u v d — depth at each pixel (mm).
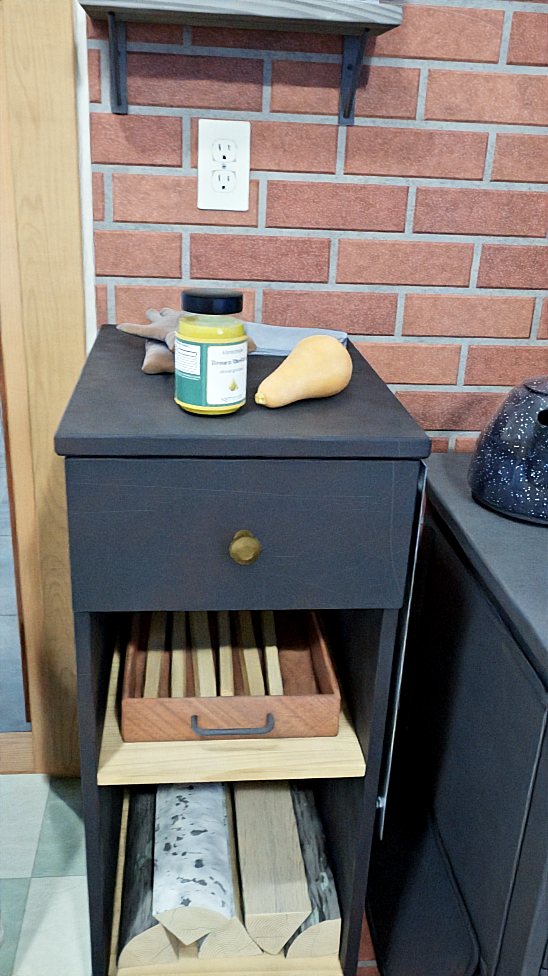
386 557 867
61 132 1146
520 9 1135
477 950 977
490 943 956
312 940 1137
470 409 1344
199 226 1201
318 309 1259
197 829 1211
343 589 877
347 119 1159
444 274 1258
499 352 1312
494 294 1280
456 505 1026
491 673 956
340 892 1152
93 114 1131
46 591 1407
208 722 1012
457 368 1317
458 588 1070
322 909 1140
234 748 1012
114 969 1122
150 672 1106
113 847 1202
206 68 1122
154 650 1153
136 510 820
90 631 891
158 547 837
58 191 1174
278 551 852
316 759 1001
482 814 982
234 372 828
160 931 1106
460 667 1061
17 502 1360
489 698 961
